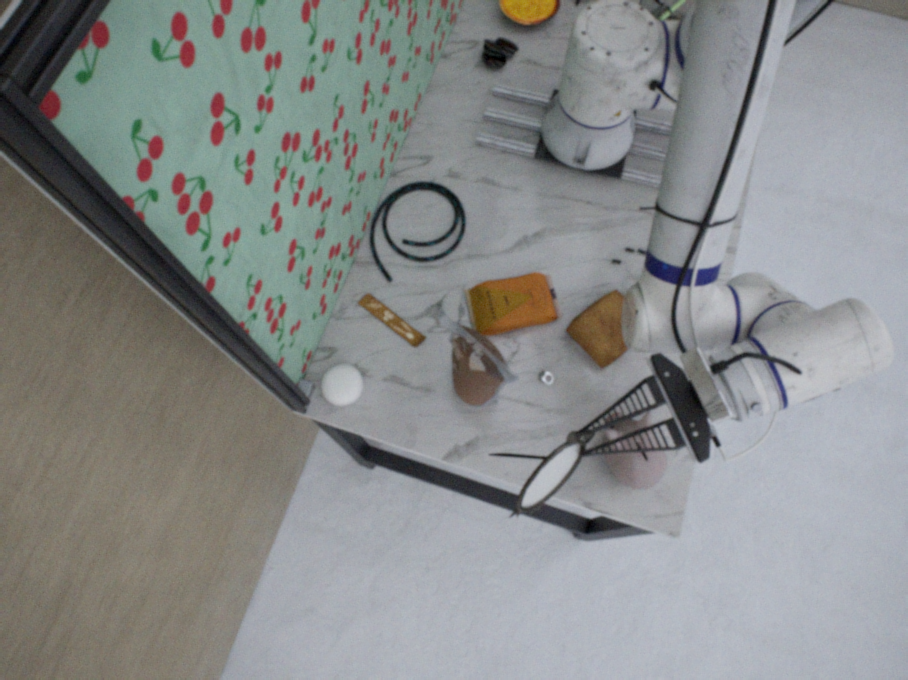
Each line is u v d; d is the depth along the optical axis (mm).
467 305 1248
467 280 1266
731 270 1265
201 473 1256
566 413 1172
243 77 690
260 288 896
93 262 775
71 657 987
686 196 741
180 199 645
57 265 718
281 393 1026
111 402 897
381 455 1741
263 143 778
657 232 796
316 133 921
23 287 679
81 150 496
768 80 661
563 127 1267
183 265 635
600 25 1085
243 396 1345
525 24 1448
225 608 1634
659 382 824
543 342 1220
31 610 855
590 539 1744
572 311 1240
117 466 959
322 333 1229
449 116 1402
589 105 1168
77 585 946
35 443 769
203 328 752
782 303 814
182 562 1292
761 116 689
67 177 453
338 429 1355
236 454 1402
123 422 941
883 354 719
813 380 735
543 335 1224
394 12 1080
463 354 996
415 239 1299
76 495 880
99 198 500
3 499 743
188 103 610
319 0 804
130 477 1005
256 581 1827
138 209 586
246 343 841
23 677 879
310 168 938
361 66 1010
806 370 733
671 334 846
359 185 1178
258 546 1749
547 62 1449
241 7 645
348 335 1231
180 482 1179
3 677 836
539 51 1460
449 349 1218
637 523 1104
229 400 1283
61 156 447
